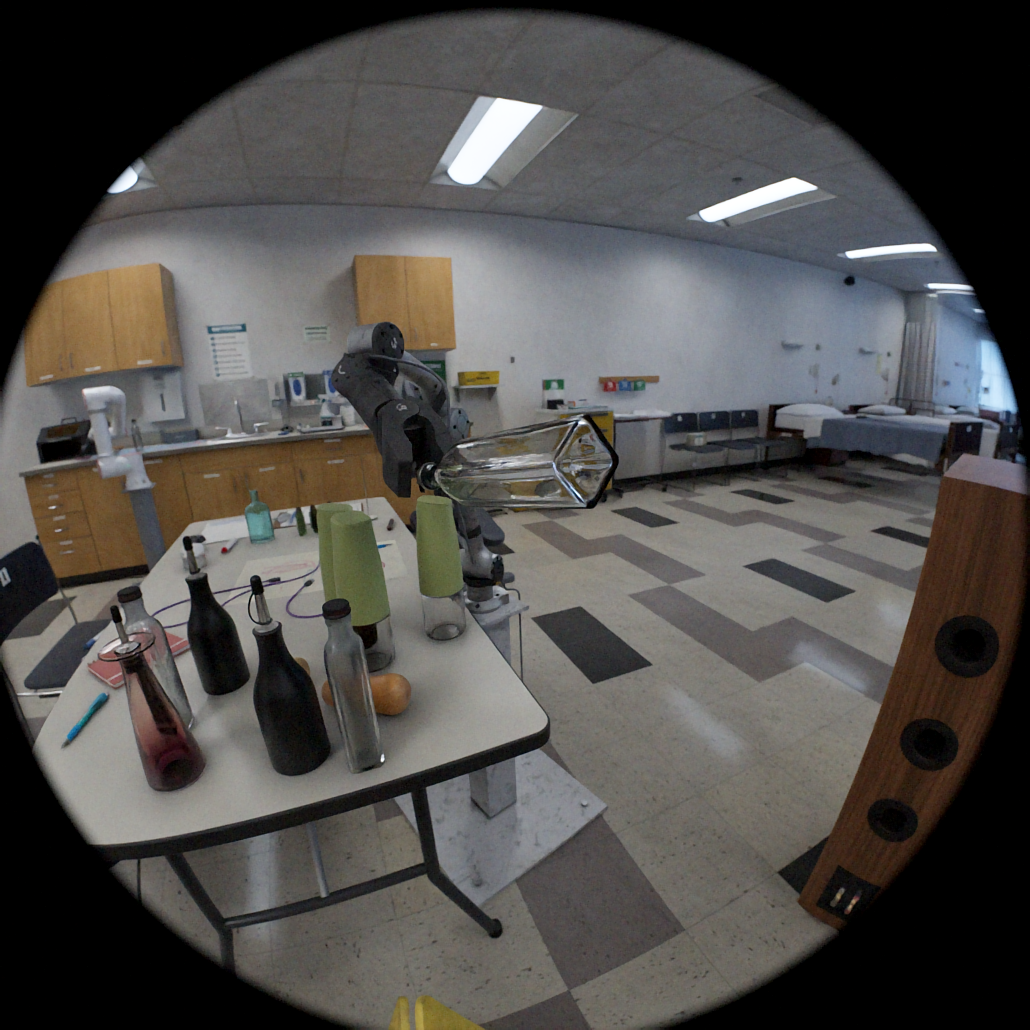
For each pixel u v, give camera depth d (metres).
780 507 4.147
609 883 1.054
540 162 2.862
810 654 1.928
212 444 2.995
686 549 3.224
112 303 2.723
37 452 2.998
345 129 2.266
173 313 3.083
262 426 3.615
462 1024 0.432
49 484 2.659
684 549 3.226
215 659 0.662
